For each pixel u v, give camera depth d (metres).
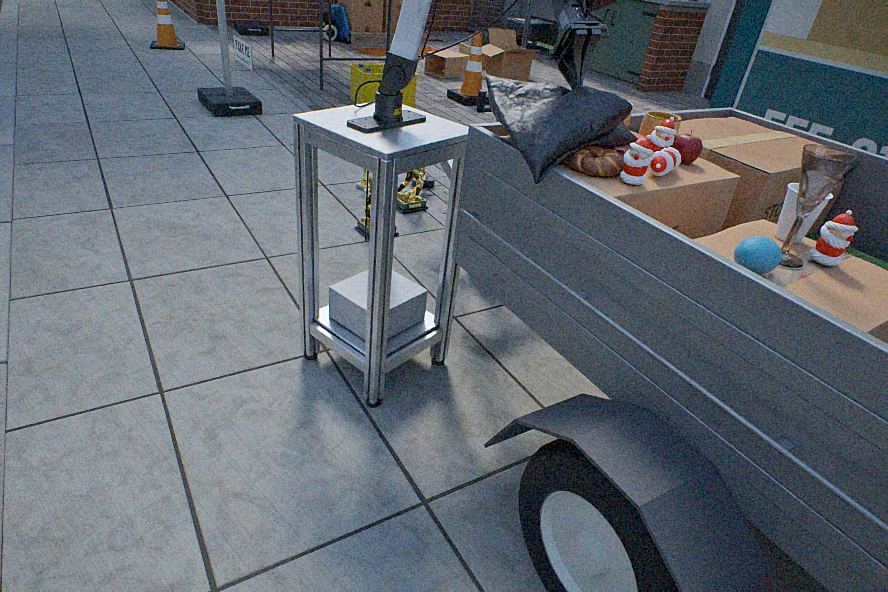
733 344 0.808
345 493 1.295
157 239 2.169
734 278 0.790
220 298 1.888
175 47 4.949
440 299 1.592
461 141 1.315
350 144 1.208
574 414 1.001
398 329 1.562
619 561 0.948
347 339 1.529
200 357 1.632
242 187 2.660
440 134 1.293
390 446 1.429
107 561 1.107
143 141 3.025
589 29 1.086
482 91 1.784
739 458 0.837
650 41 5.360
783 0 2.584
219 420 1.439
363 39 6.031
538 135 1.055
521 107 1.150
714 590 0.778
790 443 0.766
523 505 1.124
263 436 1.410
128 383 1.517
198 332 1.727
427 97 4.474
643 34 5.411
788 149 1.397
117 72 4.132
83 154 2.790
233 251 2.153
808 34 2.526
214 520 1.203
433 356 1.702
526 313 1.216
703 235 1.229
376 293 1.332
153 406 1.455
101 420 1.399
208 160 2.894
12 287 1.819
